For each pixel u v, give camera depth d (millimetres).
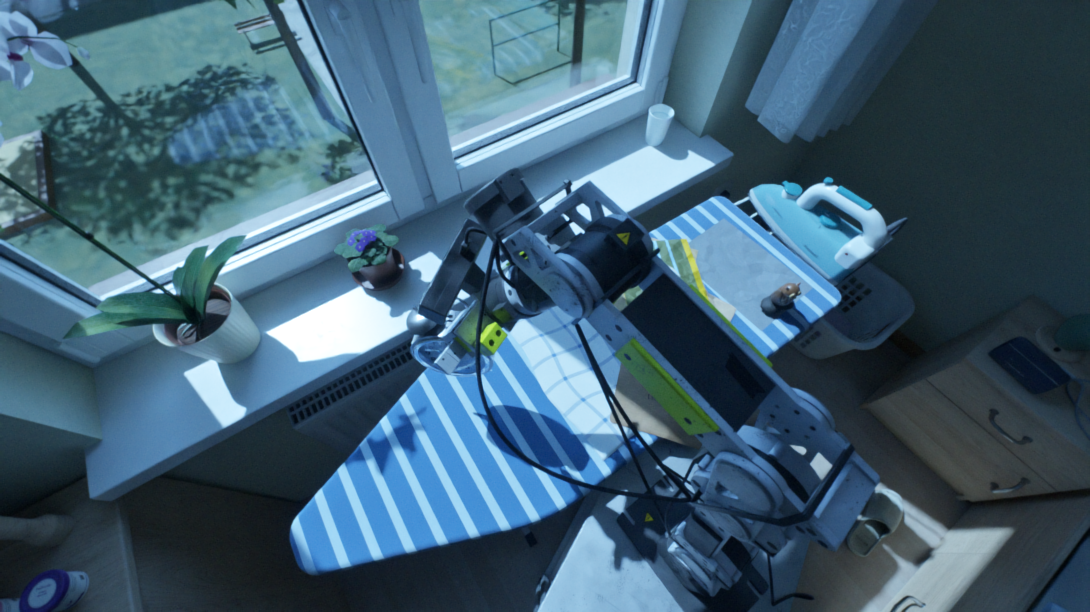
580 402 733
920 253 1519
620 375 756
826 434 290
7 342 662
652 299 307
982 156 1248
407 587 1336
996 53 1122
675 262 880
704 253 896
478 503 654
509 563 1368
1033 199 1200
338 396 914
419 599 1320
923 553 1377
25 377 659
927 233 1469
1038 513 1188
